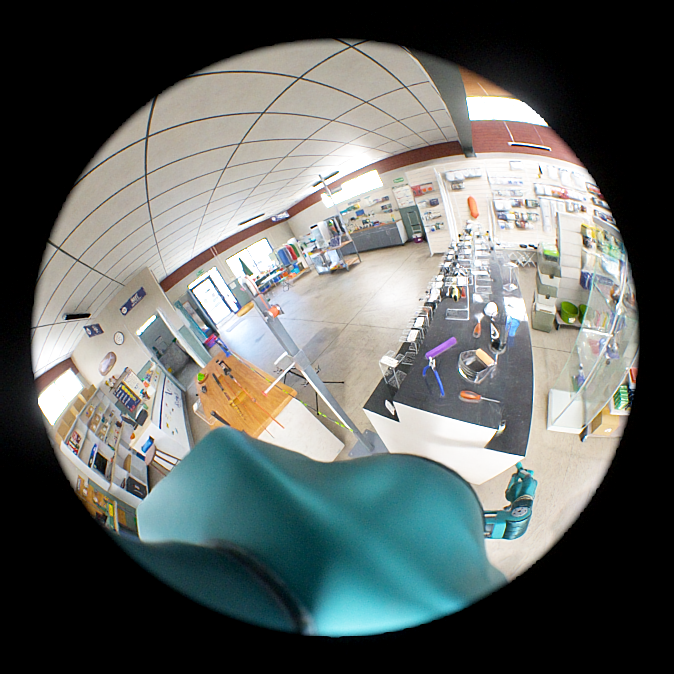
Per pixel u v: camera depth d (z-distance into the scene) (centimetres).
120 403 237.7
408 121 155.6
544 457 55.8
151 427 151.0
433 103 82.3
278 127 120.4
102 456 89.8
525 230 211.1
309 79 42.5
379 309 310.6
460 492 5.4
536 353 119.8
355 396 194.4
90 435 86.6
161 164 67.8
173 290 543.3
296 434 112.5
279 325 69.2
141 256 213.9
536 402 91.2
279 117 98.9
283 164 251.5
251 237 743.1
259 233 766.3
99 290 140.8
